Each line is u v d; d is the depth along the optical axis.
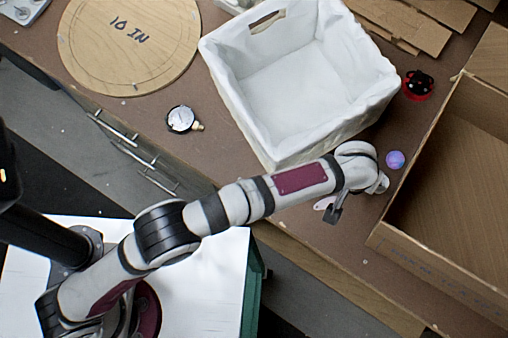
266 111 1.314
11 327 1.256
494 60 1.113
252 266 1.735
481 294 1.024
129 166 2.185
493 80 1.159
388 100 1.199
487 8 1.405
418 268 1.157
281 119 1.311
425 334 1.825
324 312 2.035
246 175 1.280
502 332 1.190
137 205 2.137
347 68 1.276
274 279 2.067
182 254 0.805
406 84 1.324
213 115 1.324
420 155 1.306
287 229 1.244
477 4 1.408
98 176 2.168
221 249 1.328
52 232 0.952
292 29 1.297
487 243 1.246
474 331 1.188
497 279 1.221
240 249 1.329
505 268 1.229
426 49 1.362
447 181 1.288
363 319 2.032
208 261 1.318
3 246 2.068
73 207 2.124
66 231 1.018
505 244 1.246
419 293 1.209
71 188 2.146
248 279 1.851
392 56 1.391
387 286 1.212
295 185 0.883
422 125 1.335
